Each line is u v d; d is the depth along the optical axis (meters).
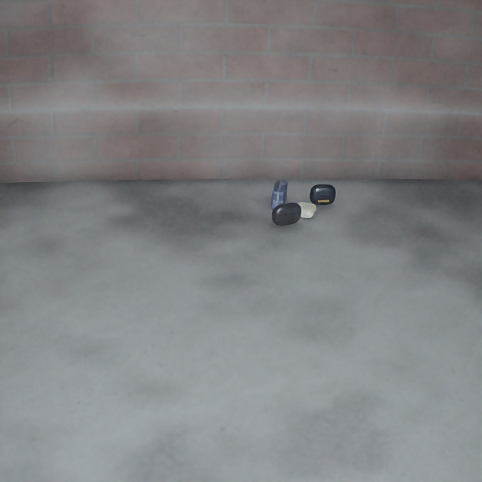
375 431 1.001
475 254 1.484
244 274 1.374
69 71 1.592
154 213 1.587
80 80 1.606
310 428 1.004
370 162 1.793
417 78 1.696
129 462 0.927
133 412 1.017
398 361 1.150
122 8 1.537
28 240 1.453
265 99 1.682
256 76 1.652
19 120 1.633
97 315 1.229
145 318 1.229
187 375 1.099
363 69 1.671
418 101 1.726
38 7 1.509
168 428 0.991
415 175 1.825
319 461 0.945
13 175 1.699
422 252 1.481
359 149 1.772
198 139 1.712
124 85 1.626
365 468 0.934
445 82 1.708
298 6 1.580
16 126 1.640
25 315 1.216
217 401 1.048
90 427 0.982
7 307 1.234
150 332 1.194
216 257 1.426
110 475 0.903
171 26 1.571
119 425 0.990
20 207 1.588
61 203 1.613
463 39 1.657
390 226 1.581
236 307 1.273
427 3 1.604
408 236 1.543
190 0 1.547
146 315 1.238
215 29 1.586
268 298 1.303
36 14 1.516
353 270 1.404
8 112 1.620
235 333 1.203
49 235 1.477
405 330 1.229
